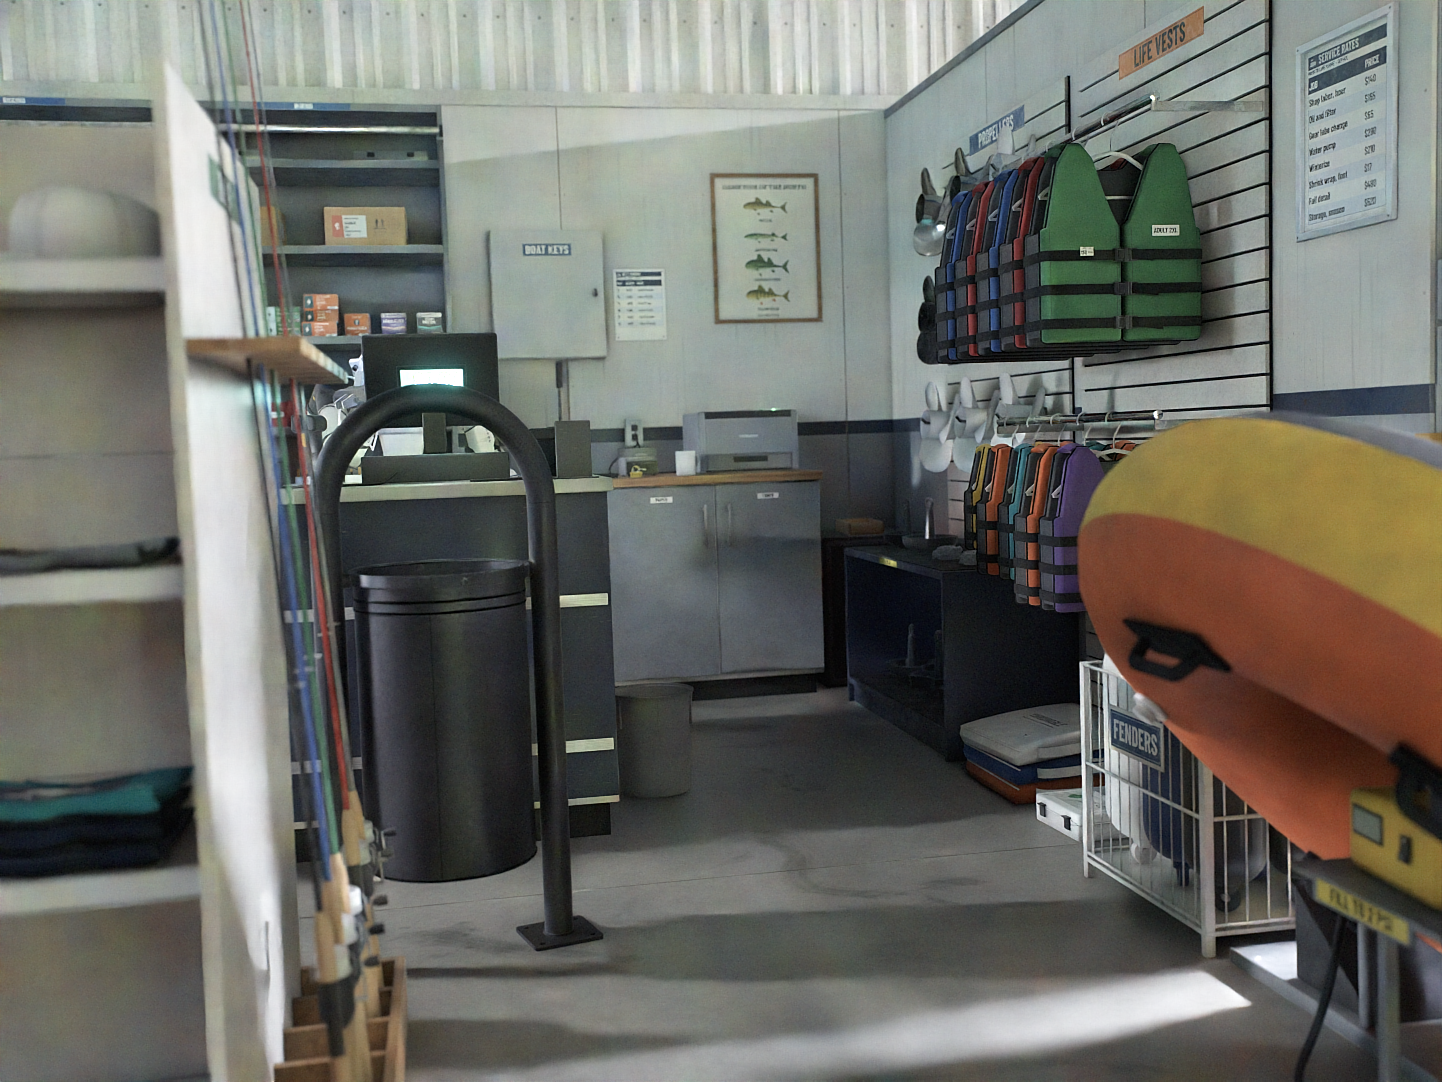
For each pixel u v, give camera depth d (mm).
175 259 1683
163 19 5644
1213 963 2768
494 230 5854
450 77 5890
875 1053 2414
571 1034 2534
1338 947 2280
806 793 4169
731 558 5621
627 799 4171
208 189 1934
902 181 6057
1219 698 2271
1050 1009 2573
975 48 5174
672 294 6110
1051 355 4147
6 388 1998
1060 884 3268
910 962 2819
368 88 5809
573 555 3691
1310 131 3254
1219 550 1767
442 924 3140
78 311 2010
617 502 5521
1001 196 3832
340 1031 1858
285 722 2506
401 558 3607
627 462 5756
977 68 5184
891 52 6244
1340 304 3179
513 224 5963
